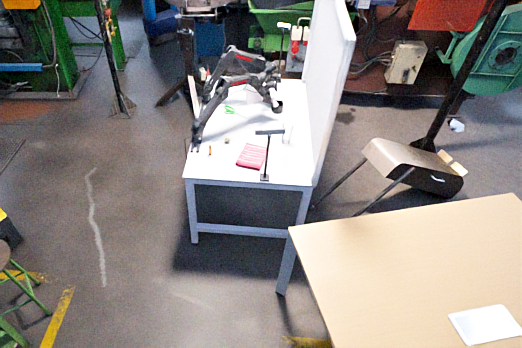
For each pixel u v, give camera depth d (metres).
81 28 5.627
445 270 1.834
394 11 3.293
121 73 4.680
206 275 2.677
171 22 5.109
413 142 3.568
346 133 3.770
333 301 1.733
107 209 3.127
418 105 4.085
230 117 2.726
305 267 1.861
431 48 3.514
